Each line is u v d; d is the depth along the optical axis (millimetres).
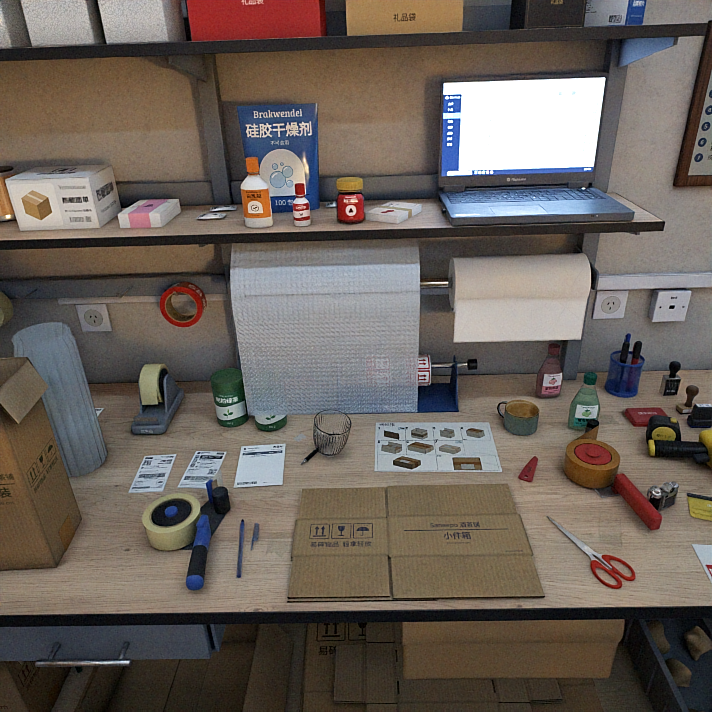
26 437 996
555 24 1064
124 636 1056
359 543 1097
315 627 1609
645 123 1361
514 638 1067
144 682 1553
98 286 1514
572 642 1077
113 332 1629
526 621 1055
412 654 1099
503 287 1302
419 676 1130
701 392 1537
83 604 1005
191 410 1539
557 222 1156
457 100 1280
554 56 1299
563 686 1440
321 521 1152
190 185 1391
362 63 1309
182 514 1123
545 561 1056
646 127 1366
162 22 1059
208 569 1065
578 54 1296
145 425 1441
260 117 1239
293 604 992
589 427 1337
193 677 1564
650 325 1602
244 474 1299
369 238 1171
